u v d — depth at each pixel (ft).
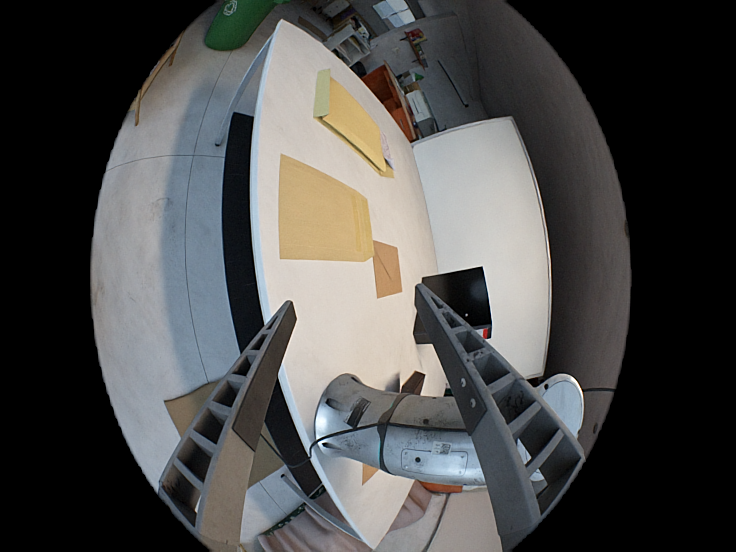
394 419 0.678
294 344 0.810
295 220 0.889
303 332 0.867
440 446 0.494
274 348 0.237
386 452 0.601
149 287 1.070
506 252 3.173
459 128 3.251
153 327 1.067
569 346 2.613
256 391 0.169
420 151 4.032
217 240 2.184
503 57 2.003
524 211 2.731
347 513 0.791
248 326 1.924
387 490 1.307
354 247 1.306
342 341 1.102
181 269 1.611
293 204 0.884
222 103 1.898
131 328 0.655
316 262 1.001
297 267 0.886
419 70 9.280
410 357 2.054
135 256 0.816
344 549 1.186
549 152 2.548
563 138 1.396
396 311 1.826
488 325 1.623
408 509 2.399
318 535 1.402
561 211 2.896
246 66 2.118
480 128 2.965
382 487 1.237
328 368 0.971
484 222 3.416
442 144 3.662
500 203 3.095
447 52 4.481
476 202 3.457
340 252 1.174
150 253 1.096
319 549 1.078
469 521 1.399
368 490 1.055
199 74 1.062
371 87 6.248
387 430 0.653
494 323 3.491
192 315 1.716
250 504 1.365
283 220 0.829
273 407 1.975
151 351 0.953
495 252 3.345
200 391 1.546
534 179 2.343
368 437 0.675
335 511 2.100
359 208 1.442
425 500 2.694
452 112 8.913
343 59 5.487
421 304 0.300
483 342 0.175
